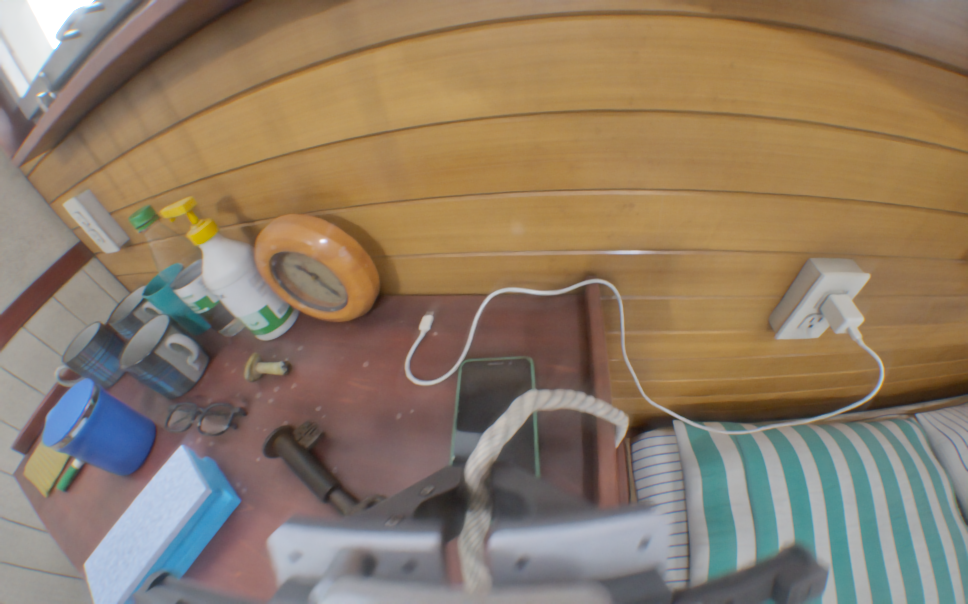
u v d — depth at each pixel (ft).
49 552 0.871
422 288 1.278
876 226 0.744
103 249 1.230
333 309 1.151
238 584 0.570
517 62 0.647
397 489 0.758
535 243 1.041
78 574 0.990
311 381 1.040
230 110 0.765
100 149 0.860
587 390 0.898
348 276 0.981
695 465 1.345
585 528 0.204
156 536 0.531
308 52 0.648
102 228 1.122
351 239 0.981
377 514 0.282
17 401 0.932
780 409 1.777
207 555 0.618
